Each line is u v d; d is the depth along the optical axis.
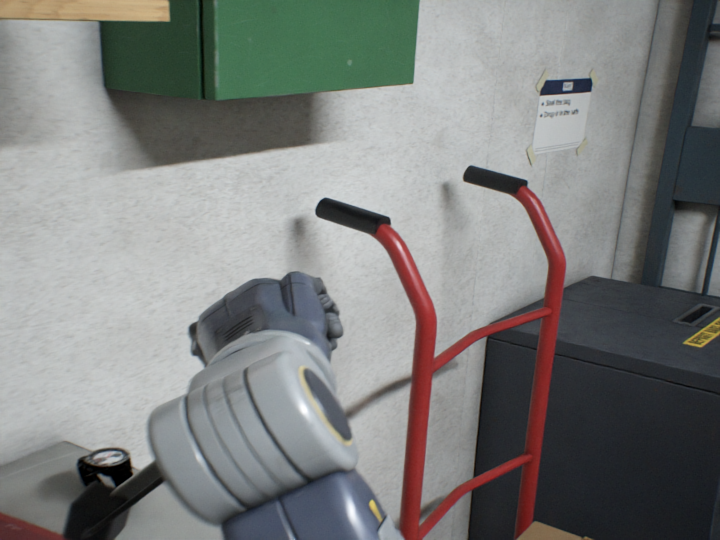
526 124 1.708
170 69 0.908
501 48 1.568
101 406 1.073
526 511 1.591
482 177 1.462
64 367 1.017
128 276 1.053
